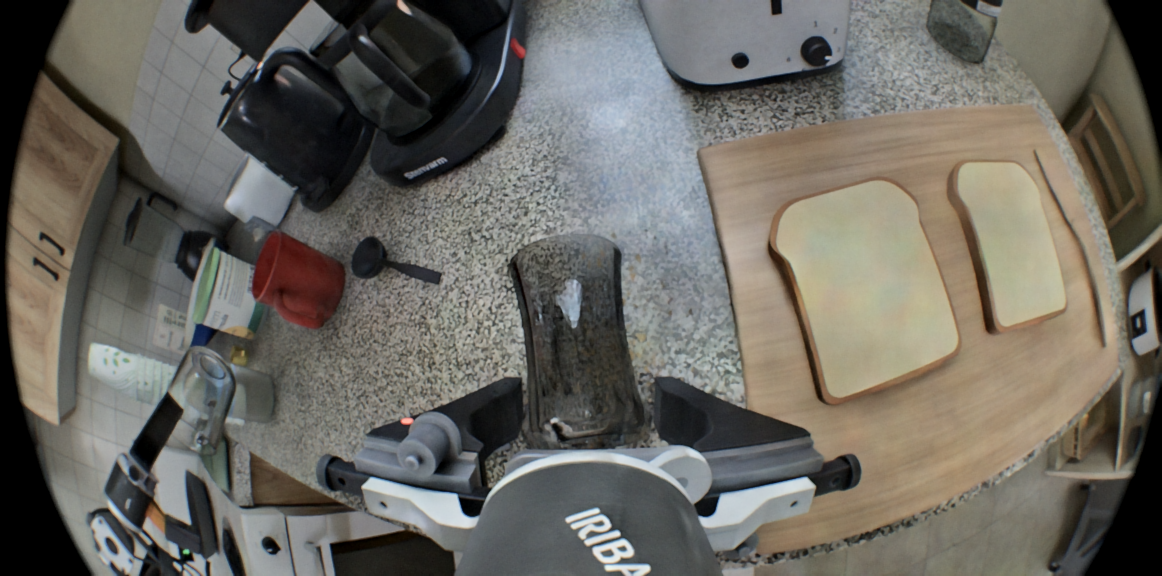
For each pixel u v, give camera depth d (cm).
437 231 31.8
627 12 33.8
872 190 16.2
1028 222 10.5
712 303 20.7
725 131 24.3
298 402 33.3
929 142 16.3
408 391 27.0
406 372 27.7
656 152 25.8
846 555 64.5
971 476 9.4
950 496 9.7
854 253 15.8
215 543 36.5
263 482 44.3
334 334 33.7
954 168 14.2
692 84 25.2
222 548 35.3
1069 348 7.2
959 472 10.0
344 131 40.9
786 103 23.1
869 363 13.8
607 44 32.6
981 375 11.2
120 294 40.1
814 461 8.7
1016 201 11.3
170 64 27.5
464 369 25.6
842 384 14.1
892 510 11.2
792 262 17.0
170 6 17.6
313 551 41.1
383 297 31.9
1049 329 8.8
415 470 8.3
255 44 15.5
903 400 13.2
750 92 24.6
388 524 65.4
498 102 31.0
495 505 6.3
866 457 13.1
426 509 7.6
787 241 17.5
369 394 28.7
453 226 31.1
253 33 14.5
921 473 11.2
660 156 25.6
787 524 13.5
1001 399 9.9
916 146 16.7
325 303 33.0
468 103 30.7
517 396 16.2
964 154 14.8
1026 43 25.0
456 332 27.0
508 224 28.7
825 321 15.4
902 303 13.9
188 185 59.4
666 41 23.1
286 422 33.4
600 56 32.2
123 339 39.0
